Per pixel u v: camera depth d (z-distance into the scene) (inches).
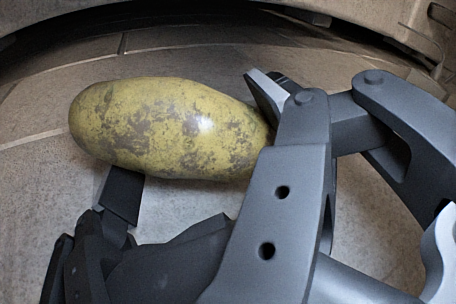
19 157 4.98
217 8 31.48
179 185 4.91
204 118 2.67
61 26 24.03
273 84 2.45
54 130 6.02
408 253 3.71
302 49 15.10
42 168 4.82
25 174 4.57
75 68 9.93
